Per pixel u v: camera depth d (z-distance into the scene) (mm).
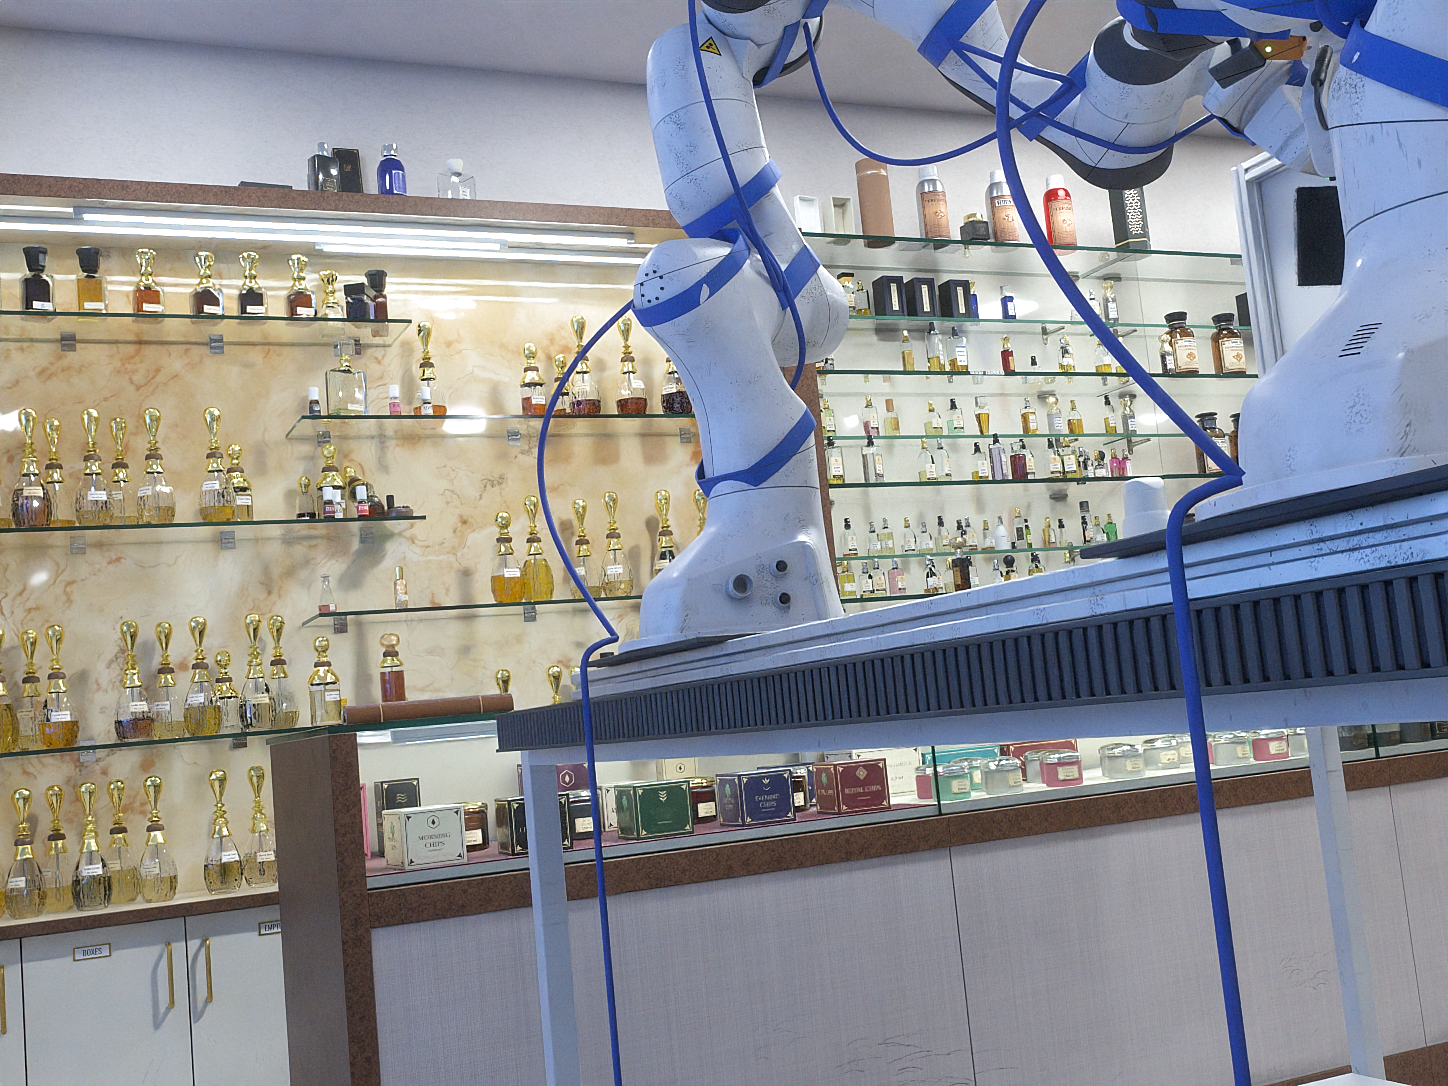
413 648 3765
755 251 1526
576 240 3810
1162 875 2776
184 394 3632
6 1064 3043
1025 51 4284
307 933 2420
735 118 1550
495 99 4075
